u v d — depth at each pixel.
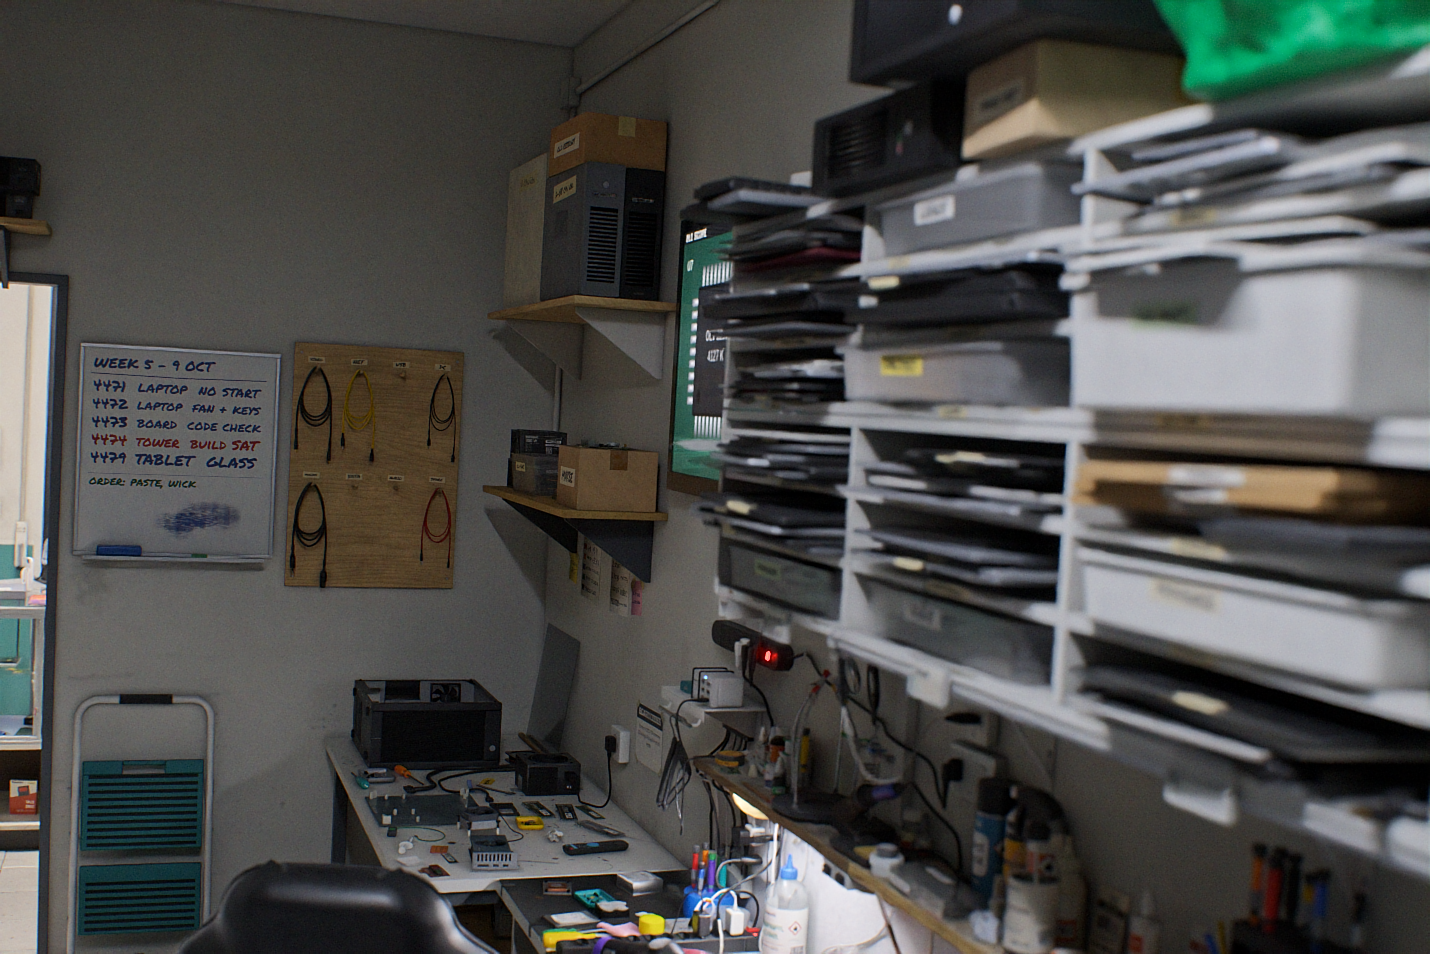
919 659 1.855
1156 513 1.602
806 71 3.116
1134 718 1.376
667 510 3.839
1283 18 1.215
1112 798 2.048
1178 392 1.349
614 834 3.830
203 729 4.623
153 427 4.512
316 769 4.746
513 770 4.443
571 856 3.637
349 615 4.752
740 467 2.236
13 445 7.136
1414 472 1.568
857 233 2.160
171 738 4.593
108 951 4.565
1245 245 1.330
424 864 3.505
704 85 3.699
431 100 4.742
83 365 4.432
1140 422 1.464
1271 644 1.263
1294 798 1.246
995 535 1.873
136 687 4.550
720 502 2.168
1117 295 1.436
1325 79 1.242
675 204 3.871
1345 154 1.295
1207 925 1.853
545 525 4.579
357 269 4.698
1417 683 1.173
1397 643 1.160
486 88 4.798
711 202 2.330
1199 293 1.317
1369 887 1.604
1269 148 1.262
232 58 4.535
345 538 4.717
